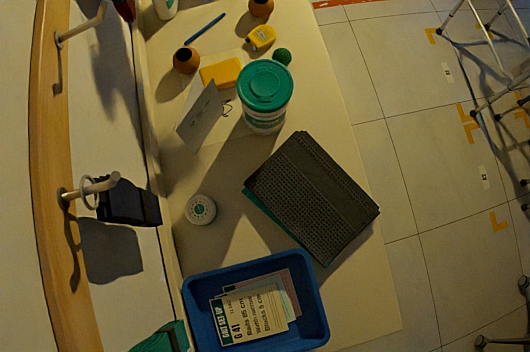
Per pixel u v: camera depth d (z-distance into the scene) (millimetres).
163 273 678
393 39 1779
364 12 1816
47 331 264
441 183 1607
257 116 688
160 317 586
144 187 694
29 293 257
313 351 704
